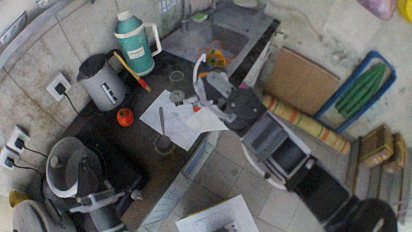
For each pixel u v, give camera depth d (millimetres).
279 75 1381
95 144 504
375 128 1048
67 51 452
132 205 470
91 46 540
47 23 318
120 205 417
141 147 573
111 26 572
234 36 968
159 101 671
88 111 646
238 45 1003
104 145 503
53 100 483
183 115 639
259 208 1150
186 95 686
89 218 377
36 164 474
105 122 620
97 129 603
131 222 440
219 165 1334
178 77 736
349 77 971
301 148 267
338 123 1376
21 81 317
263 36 926
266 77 1596
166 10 730
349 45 818
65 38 416
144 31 586
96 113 641
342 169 1262
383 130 895
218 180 1272
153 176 523
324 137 1333
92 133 524
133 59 641
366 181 1003
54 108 501
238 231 672
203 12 1069
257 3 1056
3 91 254
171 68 766
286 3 921
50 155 370
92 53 563
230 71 753
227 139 1448
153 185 508
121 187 438
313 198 193
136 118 631
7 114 292
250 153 1383
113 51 540
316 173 223
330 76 1057
